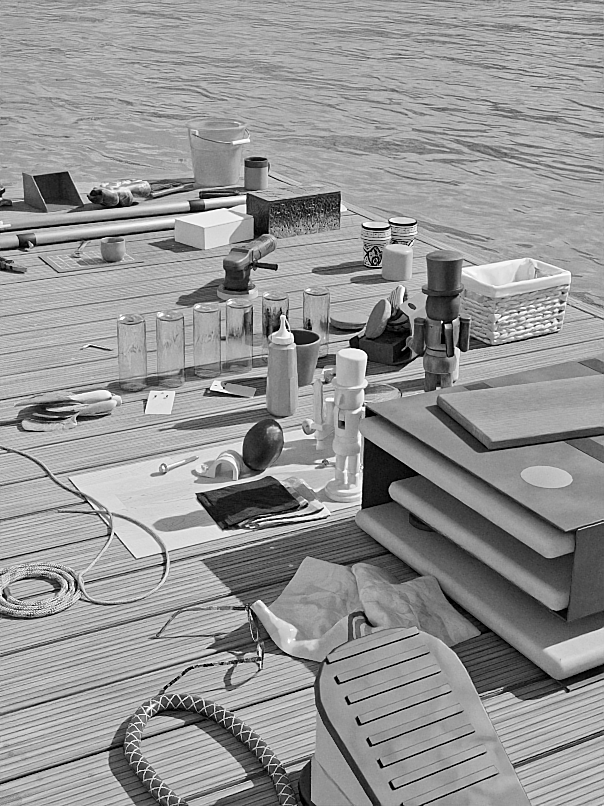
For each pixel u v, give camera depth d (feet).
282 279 10.708
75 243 11.665
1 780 4.708
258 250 10.345
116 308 9.909
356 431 6.746
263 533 6.517
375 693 4.387
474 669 5.413
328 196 12.086
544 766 4.828
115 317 9.716
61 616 5.751
